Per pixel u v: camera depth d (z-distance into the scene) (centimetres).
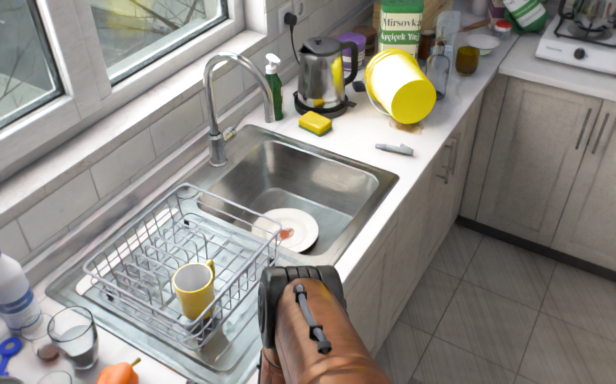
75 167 131.2
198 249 137.5
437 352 219.3
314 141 171.5
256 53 180.6
